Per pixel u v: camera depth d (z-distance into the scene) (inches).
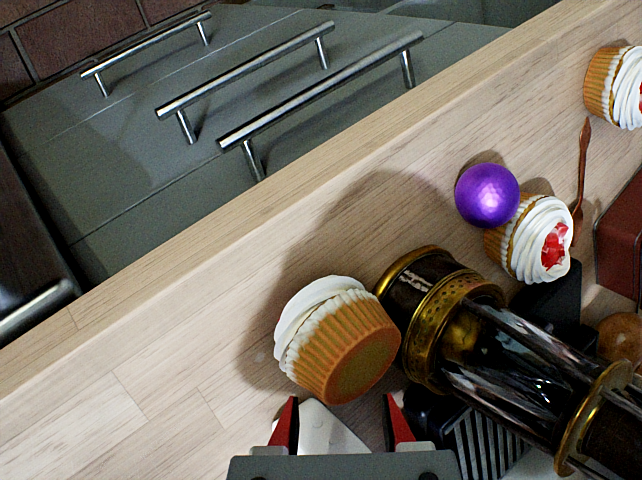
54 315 10.94
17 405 9.51
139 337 10.61
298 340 11.20
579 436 10.56
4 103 38.56
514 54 14.82
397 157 13.06
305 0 42.81
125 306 10.53
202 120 21.44
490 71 14.34
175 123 22.04
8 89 38.19
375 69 20.77
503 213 13.62
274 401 13.44
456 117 13.82
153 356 10.94
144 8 42.16
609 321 22.46
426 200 14.20
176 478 12.42
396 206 13.61
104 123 24.77
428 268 13.89
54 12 38.25
